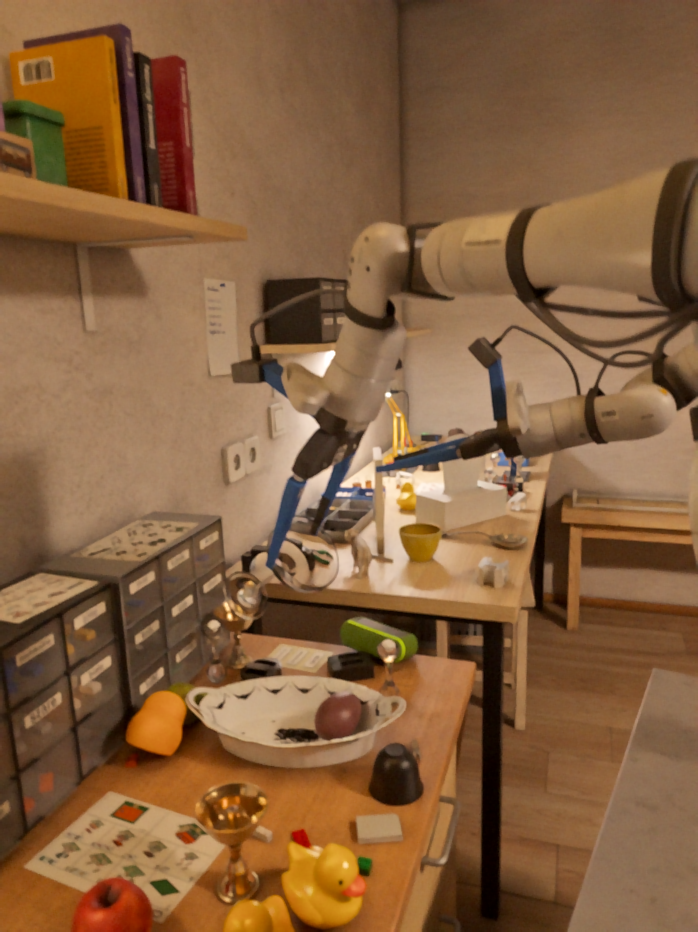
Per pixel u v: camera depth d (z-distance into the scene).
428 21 2.889
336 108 2.250
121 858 0.790
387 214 2.860
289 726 1.022
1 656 0.785
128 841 0.815
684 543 2.736
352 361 0.749
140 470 1.317
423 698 1.094
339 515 1.972
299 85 1.962
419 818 0.837
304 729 1.013
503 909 1.595
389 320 0.721
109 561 1.041
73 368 1.135
